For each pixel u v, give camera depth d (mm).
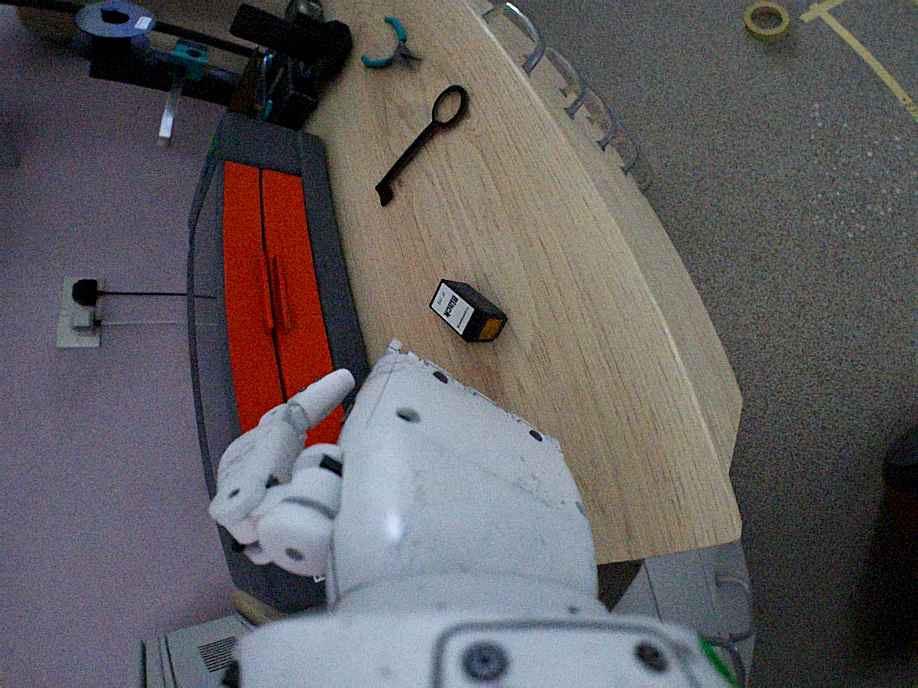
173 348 611
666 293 317
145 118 699
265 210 355
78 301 478
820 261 521
